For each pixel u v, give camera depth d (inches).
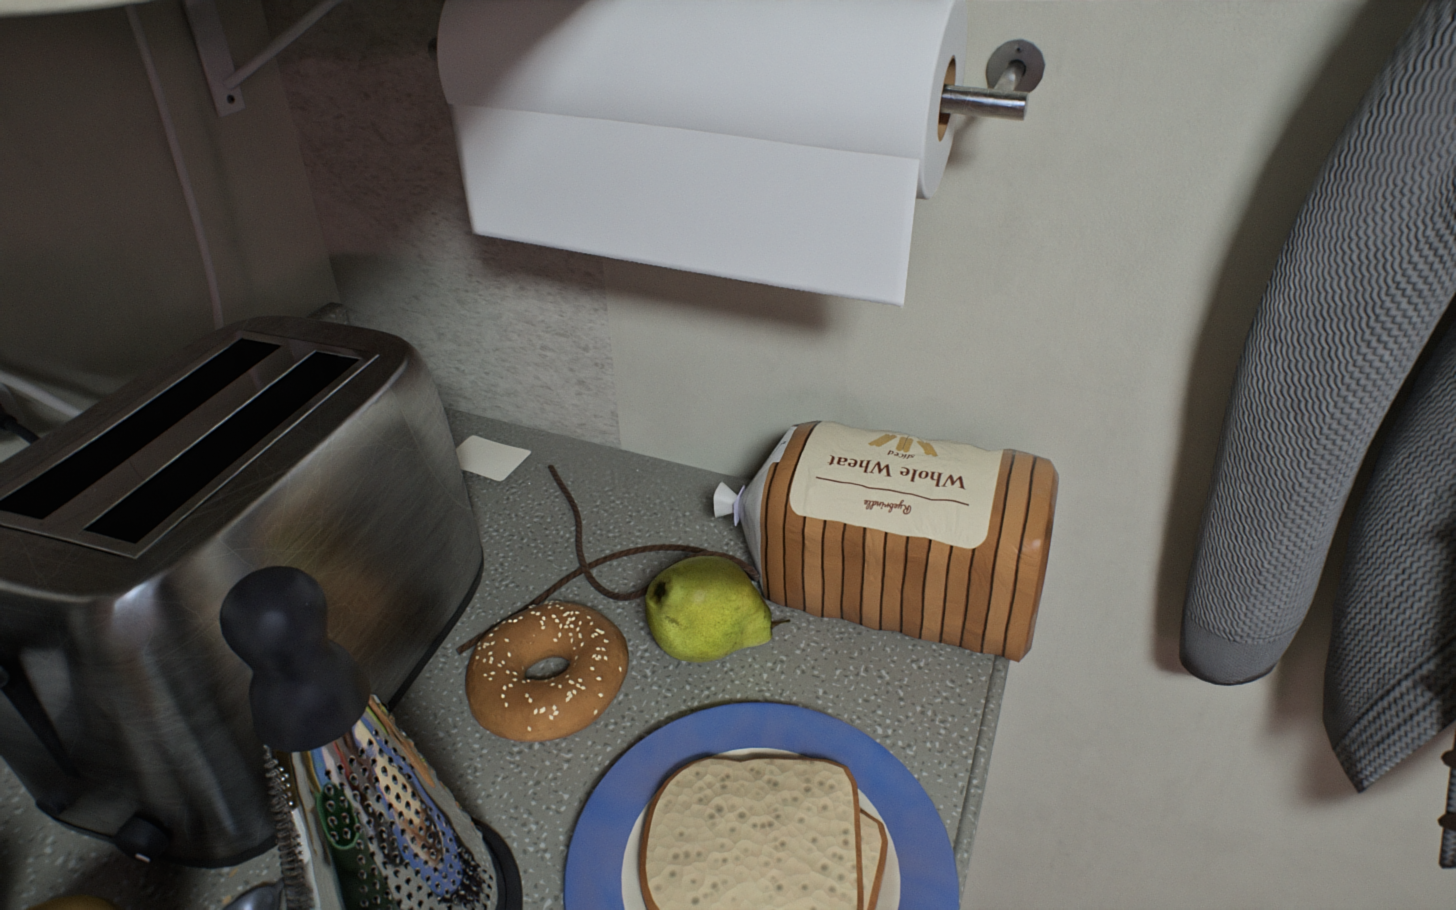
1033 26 20.08
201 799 17.59
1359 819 28.56
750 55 17.91
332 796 14.31
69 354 24.13
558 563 26.57
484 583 25.94
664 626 22.05
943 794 20.51
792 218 19.31
